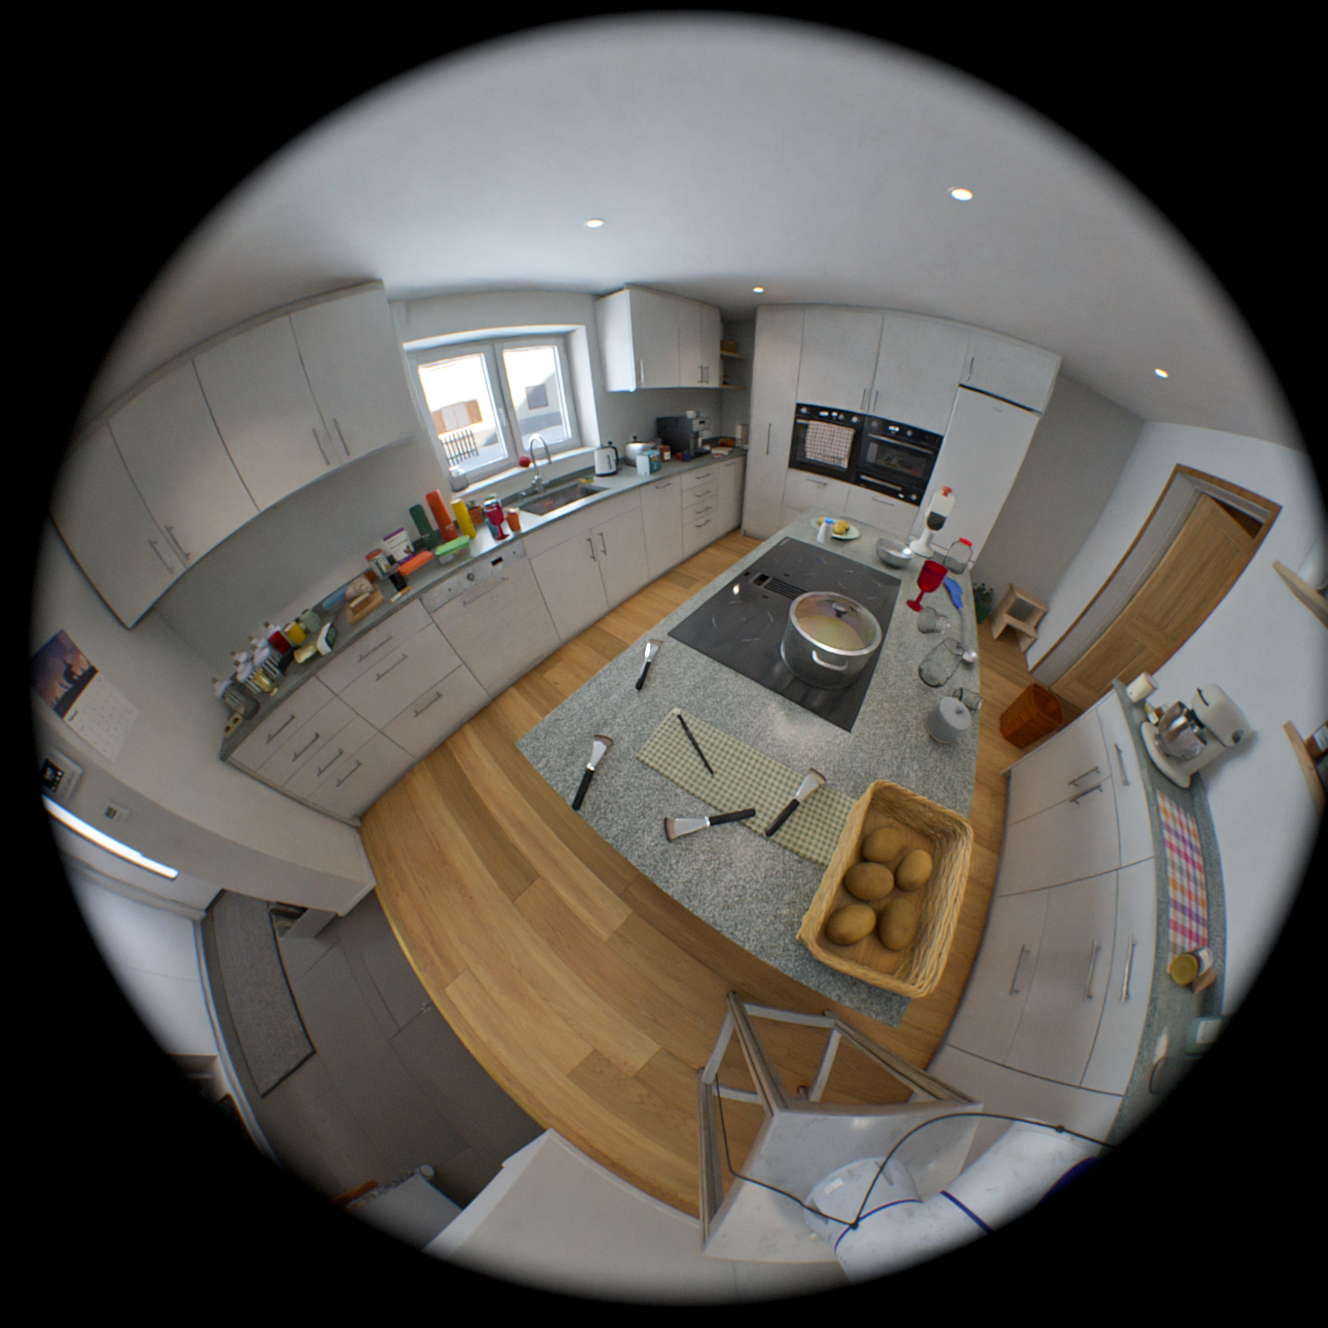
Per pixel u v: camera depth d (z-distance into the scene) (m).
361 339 0.483
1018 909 0.642
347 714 0.971
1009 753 1.371
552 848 1.206
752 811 0.489
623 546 2.052
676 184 0.324
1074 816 0.632
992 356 0.907
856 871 0.379
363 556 1.151
